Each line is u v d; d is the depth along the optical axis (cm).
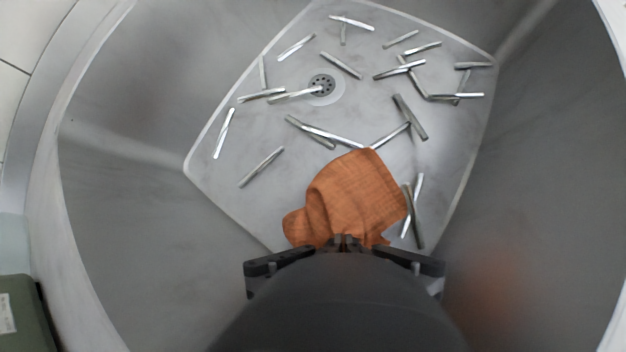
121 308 5.4
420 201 21.7
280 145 26.0
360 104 25.2
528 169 10.5
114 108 14.8
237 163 26.7
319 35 28.9
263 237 24.1
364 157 22.9
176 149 25.9
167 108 21.2
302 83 27.1
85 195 8.7
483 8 16.9
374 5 28.5
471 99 22.6
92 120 12.9
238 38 24.3
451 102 23.0
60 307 5.4
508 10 14.3
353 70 25.3
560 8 7.1
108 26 11.1
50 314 5.8
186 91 22.4
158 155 23.2
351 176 22.7
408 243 21.1
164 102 20.4
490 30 19.0
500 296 7.8
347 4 29.6
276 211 24.5
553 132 8.5
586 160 5.1
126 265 7.7
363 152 22.6
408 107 22.5
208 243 16.1
